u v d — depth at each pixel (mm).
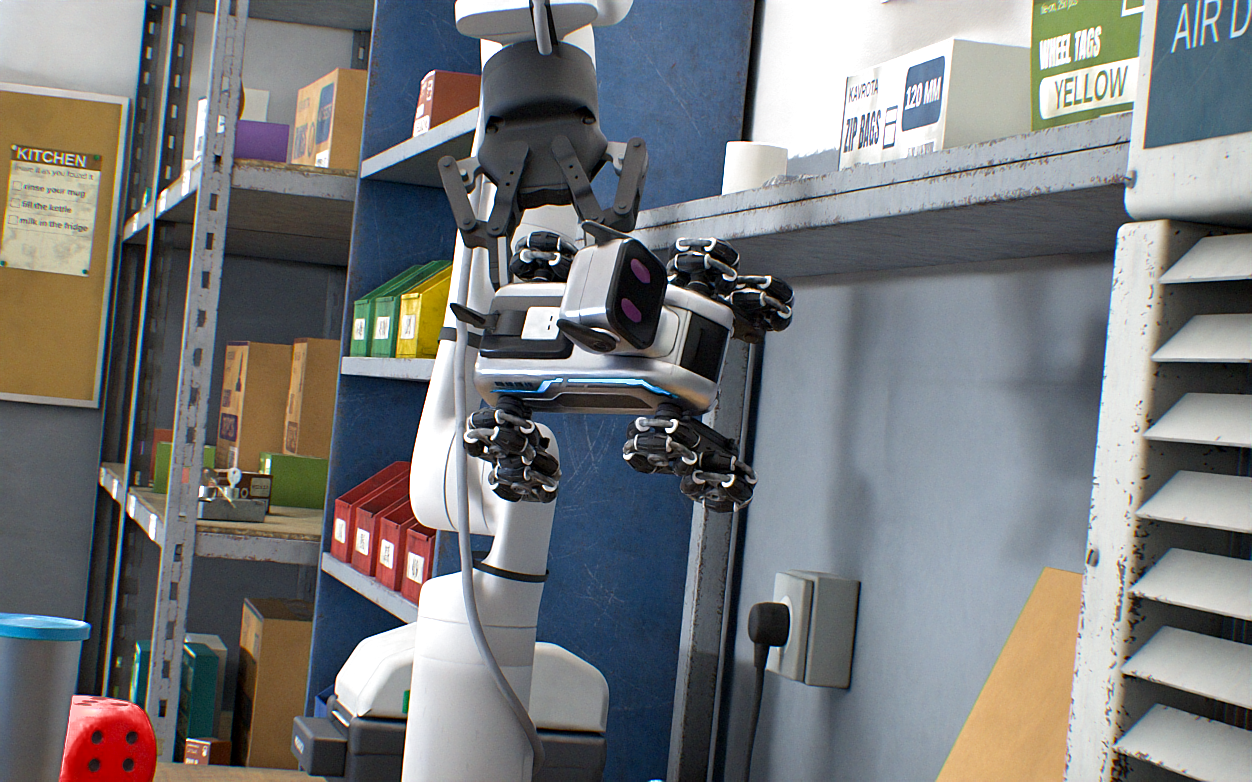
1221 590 911
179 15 4556
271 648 4698
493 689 2158
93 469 5569
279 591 5655
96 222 5539
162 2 5496
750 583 2636
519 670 2173
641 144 1828
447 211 3602
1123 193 1426
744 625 2642
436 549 2725
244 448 5213
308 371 4712
